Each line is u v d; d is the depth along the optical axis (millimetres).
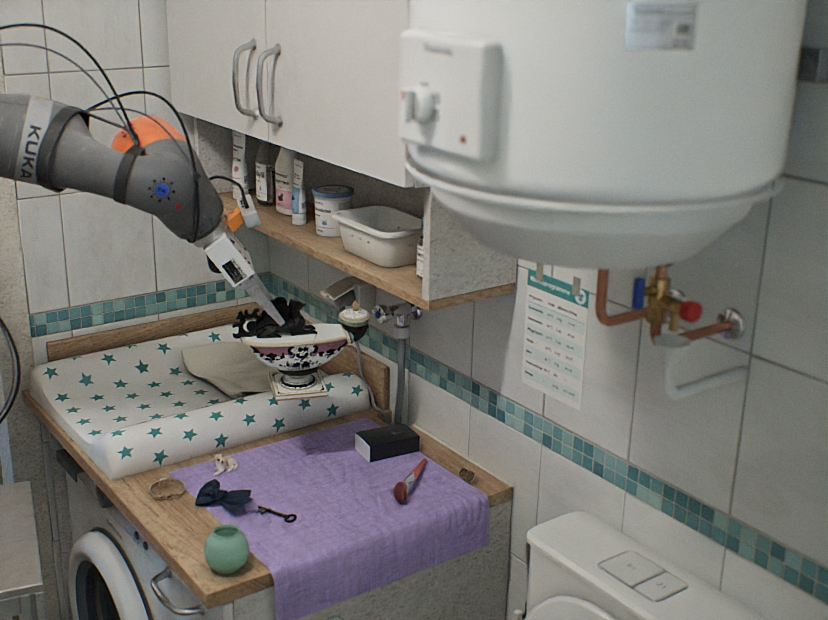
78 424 2130
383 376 2249
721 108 1098
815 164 1350
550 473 1886
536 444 1904
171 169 1684
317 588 1753
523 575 2004
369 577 1814
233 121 2107
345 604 1815
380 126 1693
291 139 1932
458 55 1117
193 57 2203
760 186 1181
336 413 2232
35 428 2397
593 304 1722
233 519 1847
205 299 2551
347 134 1776
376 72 1676
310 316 2501
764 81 1122
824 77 1302
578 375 1779
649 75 1067
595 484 1795
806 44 1330
